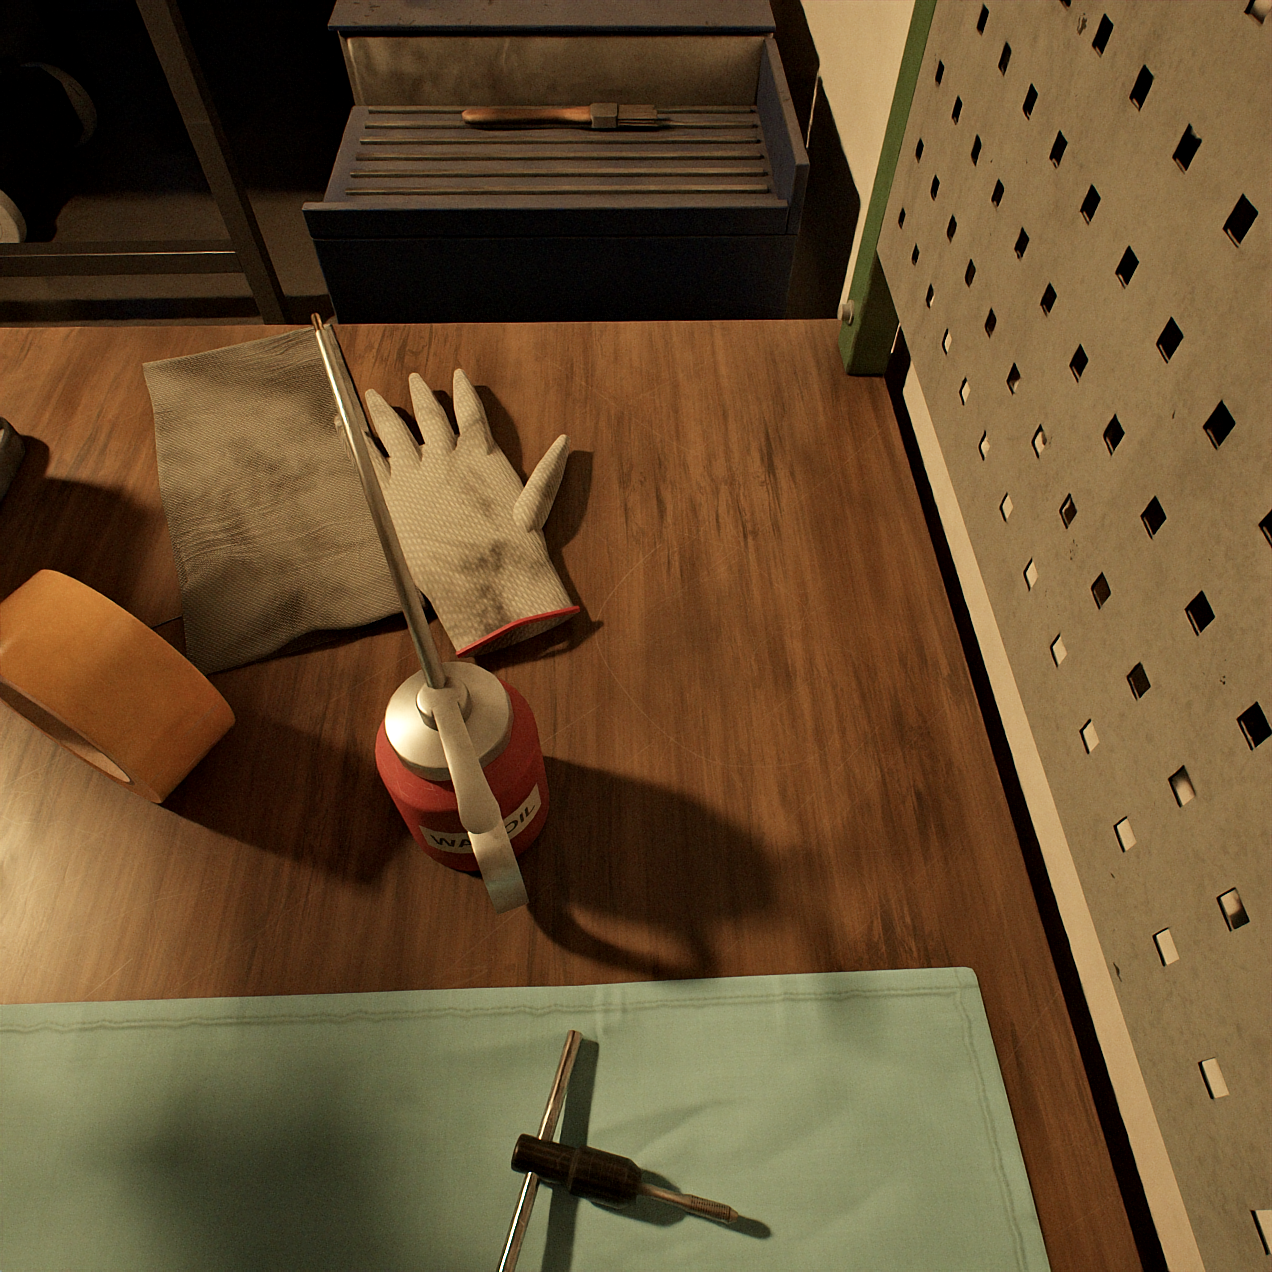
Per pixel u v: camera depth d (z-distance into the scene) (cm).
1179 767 27.1
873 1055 38.9
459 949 41.1
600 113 85.0
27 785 45.2
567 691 49.1
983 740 48.0
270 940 41.2
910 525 56.6
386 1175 35.9
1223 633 25.0
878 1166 36.5
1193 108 25.7
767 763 46.9
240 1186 35.6
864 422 62.0
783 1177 36.2
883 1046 39.1
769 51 83.2
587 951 41.2
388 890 42.6
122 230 220.7
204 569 52.4
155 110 254.7
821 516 56.9
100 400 61.5
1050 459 34.6
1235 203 24.1
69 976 40.1
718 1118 37.4
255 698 48.4
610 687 49.3
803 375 64.7
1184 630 26.7
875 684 49.8
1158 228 27.5
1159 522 35.1
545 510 54.8
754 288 80.7
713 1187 36.0
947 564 57.6
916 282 49.2
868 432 61.4
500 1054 38.6
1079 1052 39.3
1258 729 30.0
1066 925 43.3
